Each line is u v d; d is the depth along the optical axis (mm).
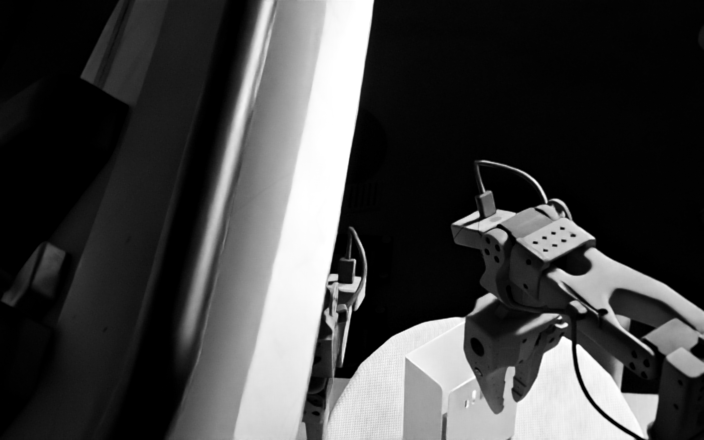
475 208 3141
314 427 1130
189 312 486
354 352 2569
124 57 863
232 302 598
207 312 499
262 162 659
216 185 537
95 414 554
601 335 966
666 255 3021
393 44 3640
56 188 745
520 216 1034
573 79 3519
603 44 3638
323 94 726
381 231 3082
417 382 1208
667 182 3209
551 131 3356
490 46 3632
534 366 1120
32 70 2124
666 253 3026
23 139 728
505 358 1072
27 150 732
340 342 1115
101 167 735
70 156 732
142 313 489
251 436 570
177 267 500
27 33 2201
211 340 580
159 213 635
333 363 1086
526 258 1001
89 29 2209
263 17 631
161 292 491
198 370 568
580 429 1283
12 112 745
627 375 2756
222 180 542
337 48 760
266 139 671
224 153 553
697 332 951
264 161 661
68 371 593
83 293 634
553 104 3439
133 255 623
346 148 710
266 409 582
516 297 1048
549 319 1071
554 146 3312
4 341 612
